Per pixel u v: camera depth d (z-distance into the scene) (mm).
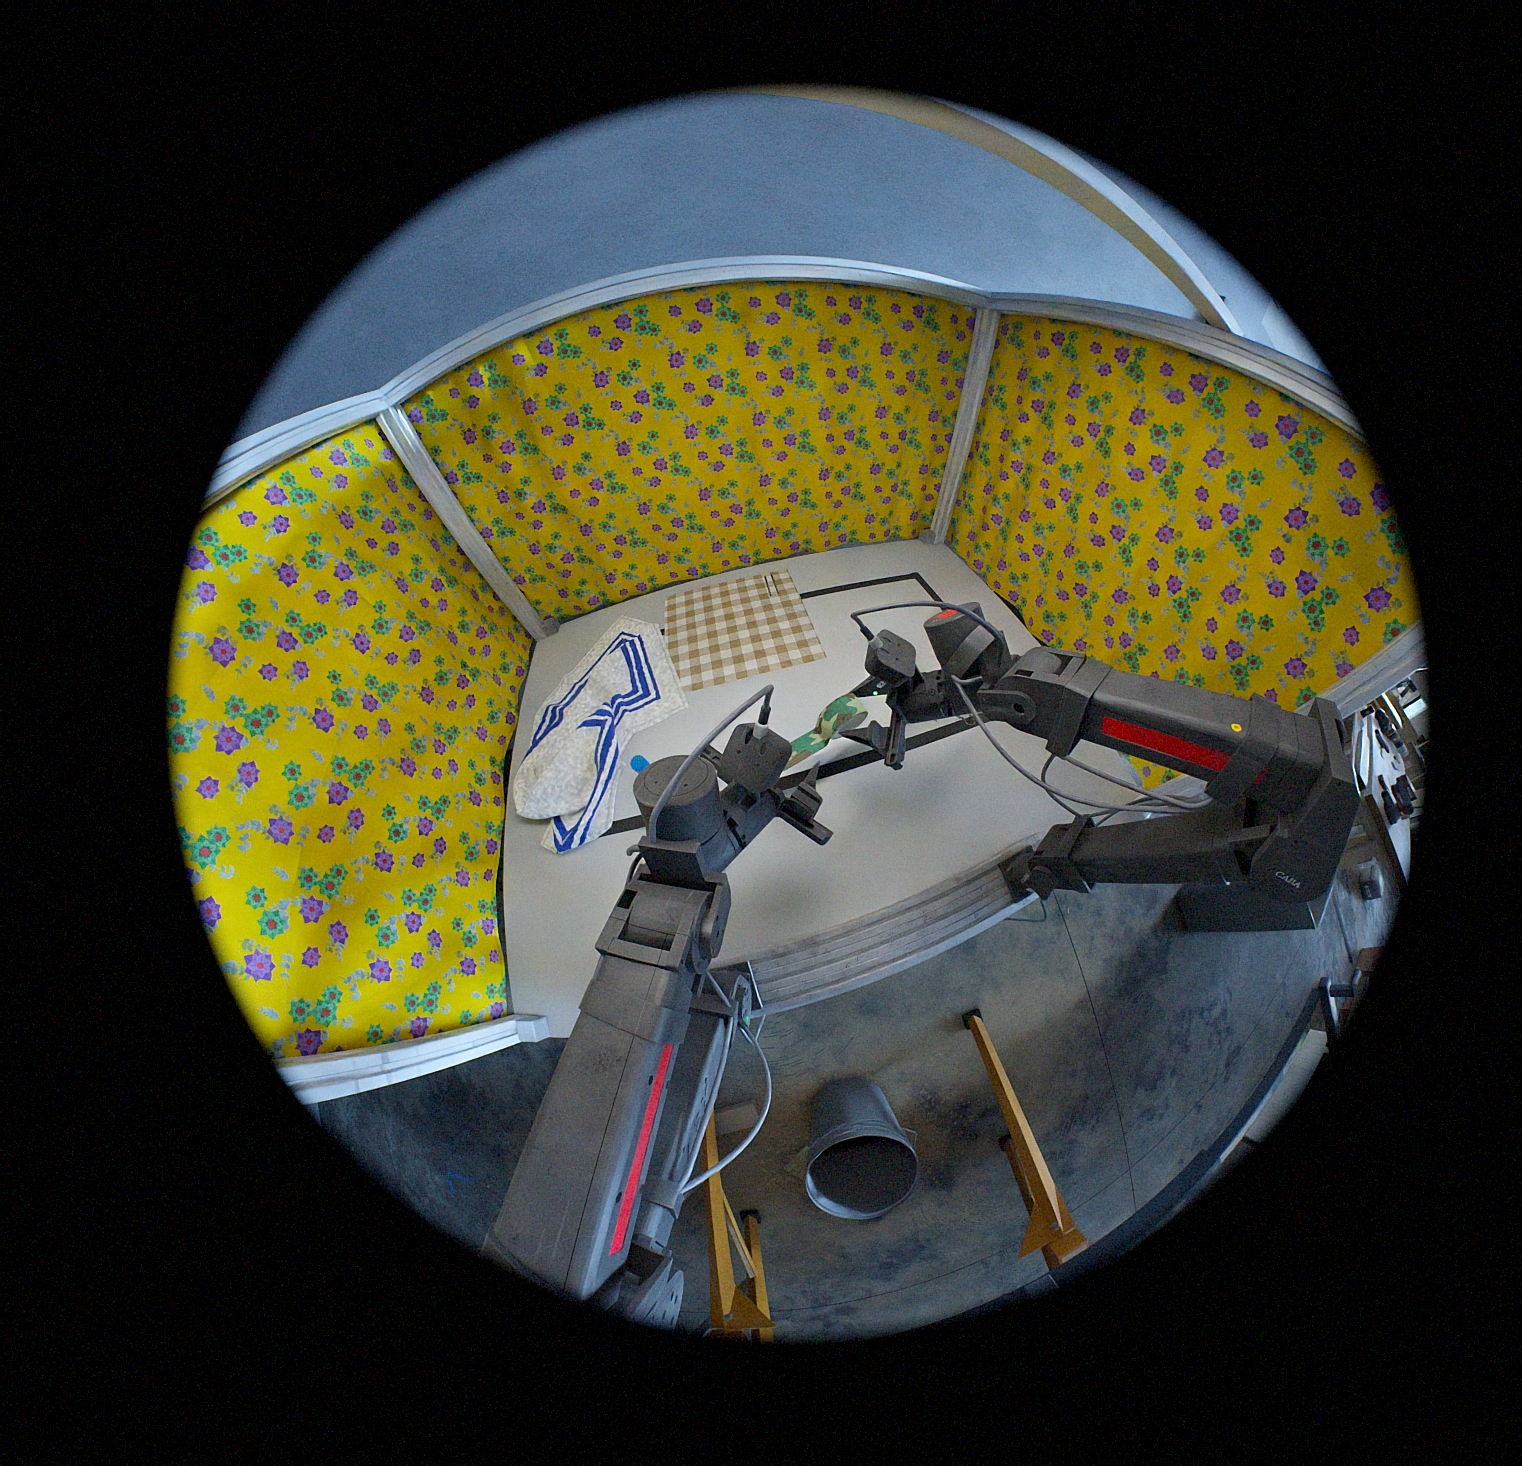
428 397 244
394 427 225
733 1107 668
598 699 628
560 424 419
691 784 214
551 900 430
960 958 940
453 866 355
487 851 437
